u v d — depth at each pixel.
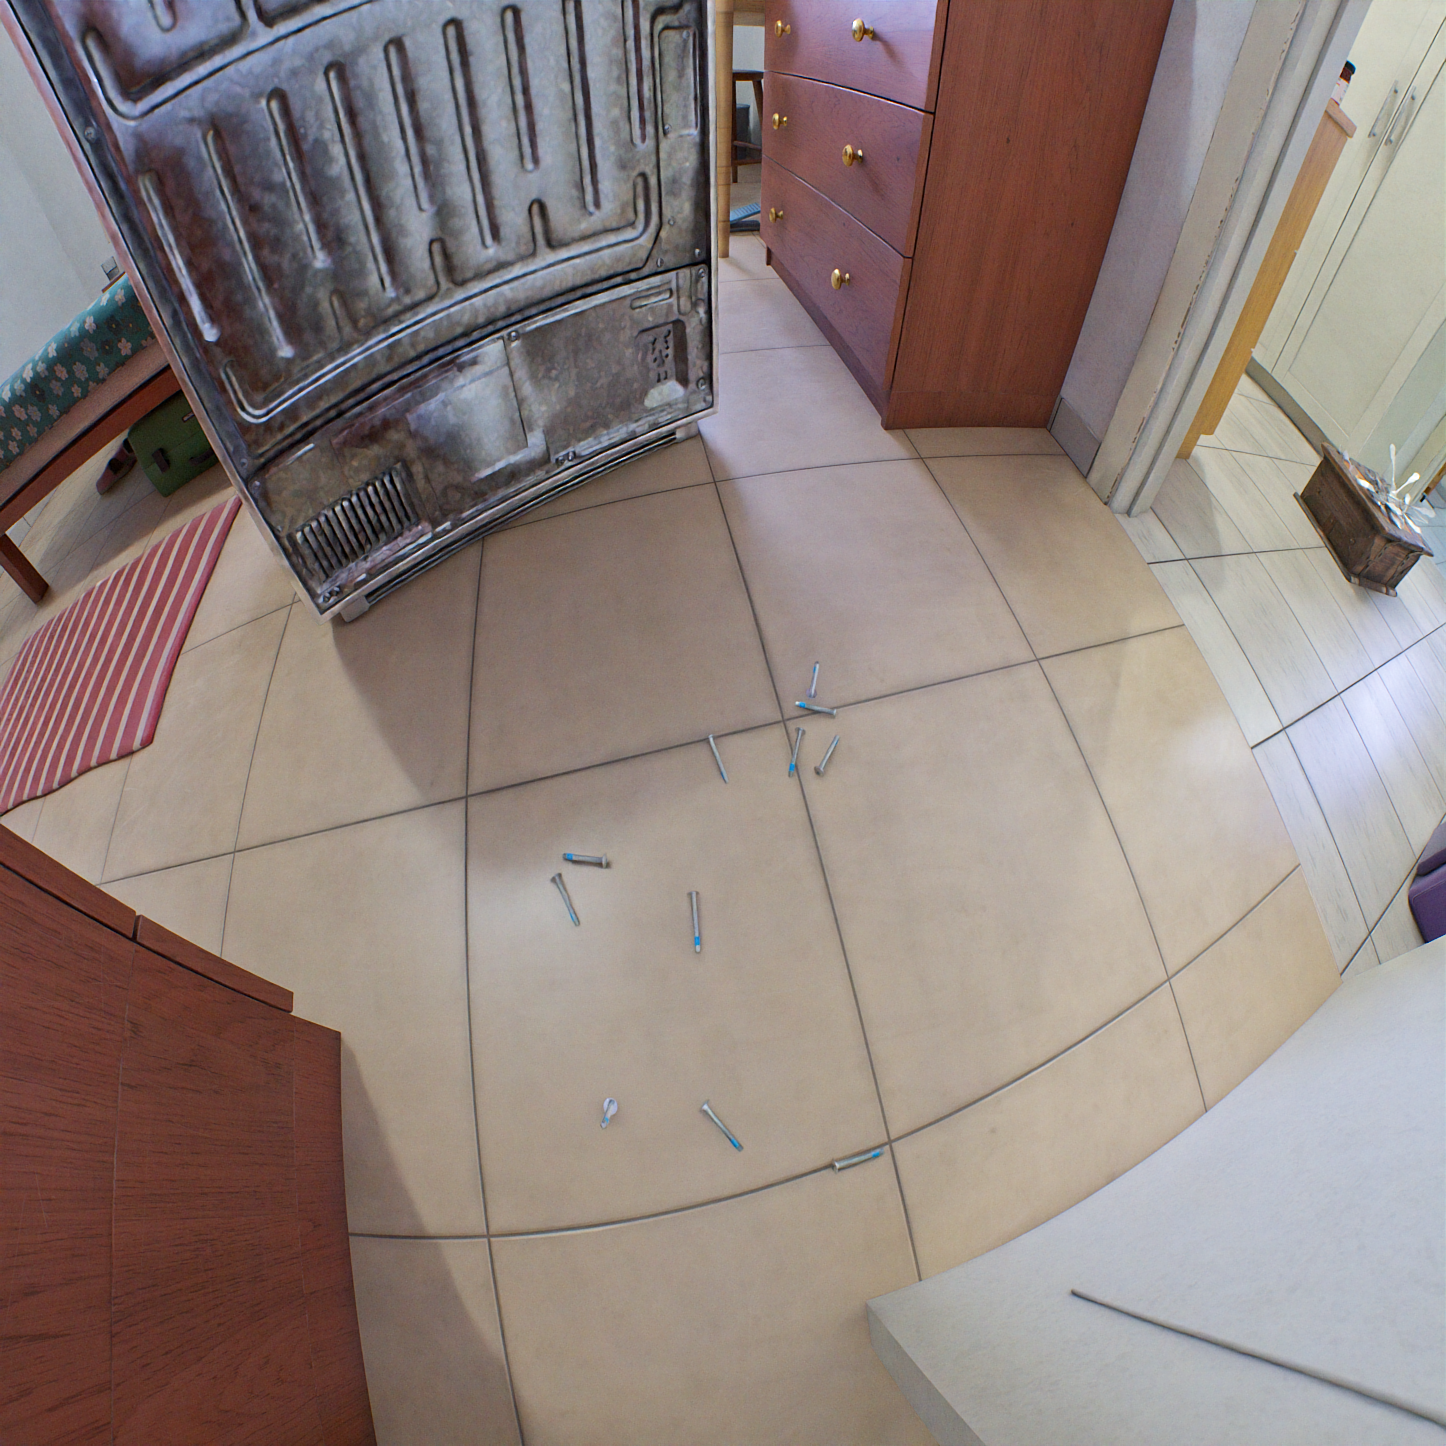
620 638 0.697
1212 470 0.977
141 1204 0.170
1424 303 0.610
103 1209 0.142
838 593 0.729
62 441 0.694
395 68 0.320
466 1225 0.392
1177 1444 0.088
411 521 0.701
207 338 0.363
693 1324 0.360
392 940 0.516
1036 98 0.482
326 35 0.254
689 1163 0.428
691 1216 0.406
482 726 0.639
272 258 0.365
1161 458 0.734
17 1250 0.086
